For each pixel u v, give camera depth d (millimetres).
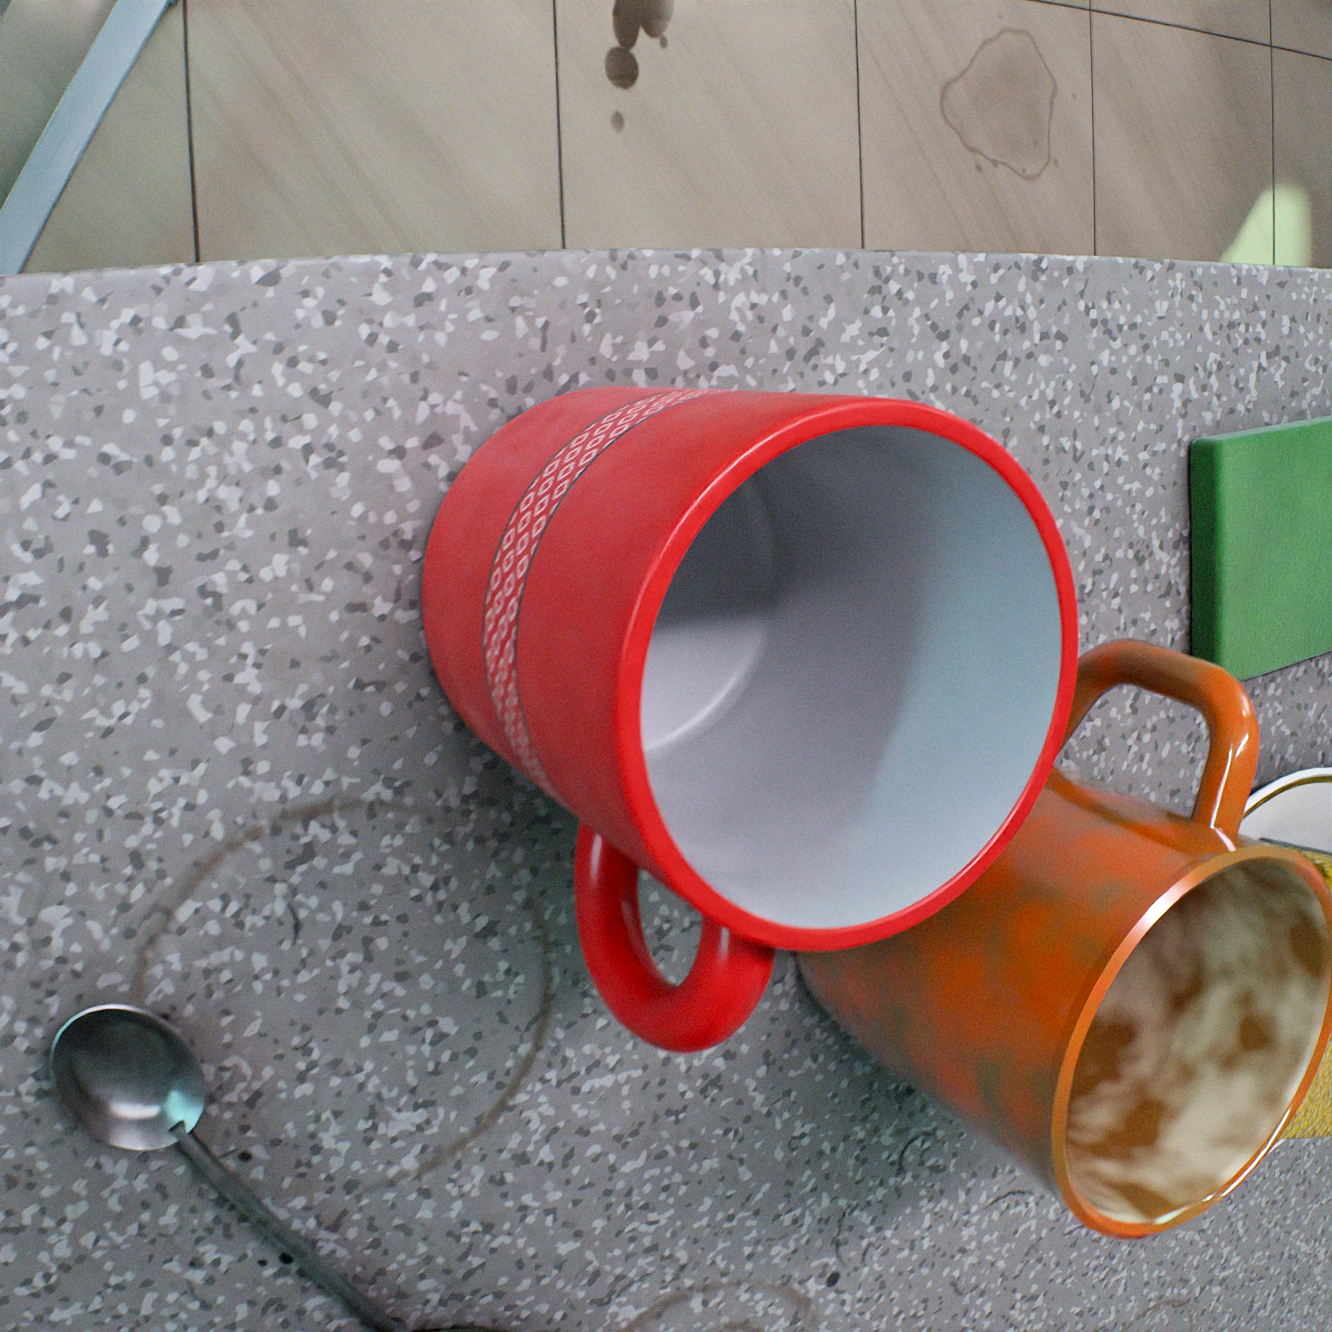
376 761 253
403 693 253
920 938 260
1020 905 243
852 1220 336
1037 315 306
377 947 260
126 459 221
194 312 221
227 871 243
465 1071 274
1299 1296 460
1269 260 1614
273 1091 255
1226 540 334
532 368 252
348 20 1056
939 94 1337
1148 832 244
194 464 226
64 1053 228
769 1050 311
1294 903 255
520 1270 291
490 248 1155
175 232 1029
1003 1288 372
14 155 957
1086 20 1408
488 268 244
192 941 242
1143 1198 252
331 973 256
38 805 224
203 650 233
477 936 270
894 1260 347
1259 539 340
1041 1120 226
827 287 278
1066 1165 225
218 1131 251
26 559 216
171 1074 242
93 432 217
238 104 1030
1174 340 328
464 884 266
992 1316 373
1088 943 227
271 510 234
